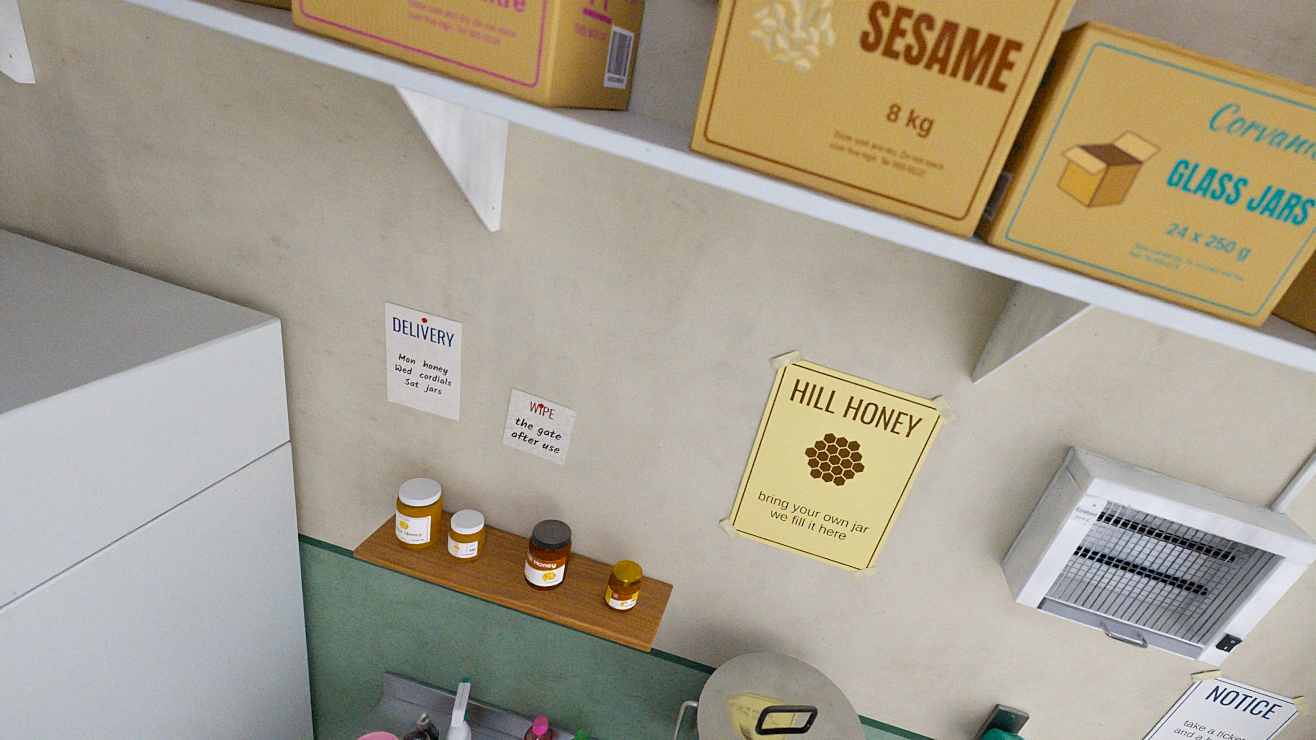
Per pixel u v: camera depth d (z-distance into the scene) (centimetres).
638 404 113.7
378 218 105.7
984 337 99.1
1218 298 65.5
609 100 83.3
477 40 66.0
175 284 117.4
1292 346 64.5
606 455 119.5
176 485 102.6
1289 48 78.0
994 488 110.2
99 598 95.5
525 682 151.4
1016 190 64.2
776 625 131.5
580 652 144.0
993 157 63.1
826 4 60.2
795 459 113.3
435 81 65.9
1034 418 103.6
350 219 106.6
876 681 134.1
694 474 118.3
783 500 117.4
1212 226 62.7
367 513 135.2
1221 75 57.4
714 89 65.0
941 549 117.3
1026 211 64.9
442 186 101.7
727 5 61.7
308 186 105.1
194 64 99.2
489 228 100.0
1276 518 100.6
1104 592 112.1
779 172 67.3
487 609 142.5
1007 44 59.0
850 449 110.7
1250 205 61.4
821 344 103.6
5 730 87.8
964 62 60.2
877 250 95.8
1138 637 106.6
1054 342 97.8
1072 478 101.6
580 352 110.9
